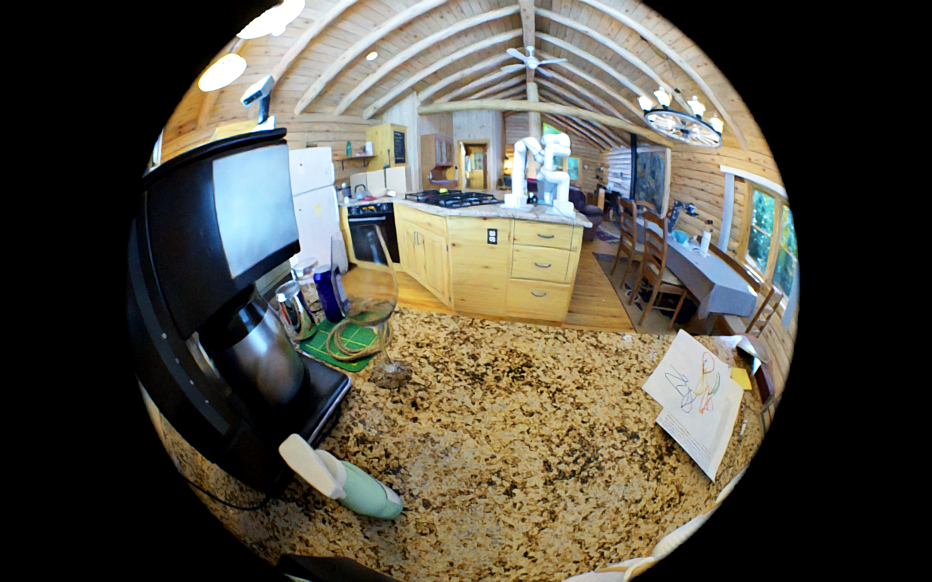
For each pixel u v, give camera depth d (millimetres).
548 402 287
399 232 2438
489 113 5287
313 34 621
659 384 262
